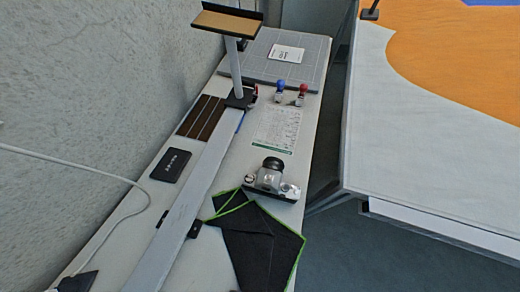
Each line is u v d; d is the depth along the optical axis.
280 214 0.426
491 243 0.316
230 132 0.517
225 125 0.530
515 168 0.380
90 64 0.332
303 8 1.633
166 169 0.469
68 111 0.320
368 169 0.372
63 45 0.300
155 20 0.430
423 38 0.612
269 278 0.364
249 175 0.402
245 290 0.340
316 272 1.003
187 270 0.373
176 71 0.523
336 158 1.370
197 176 0.444
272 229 0.408
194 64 0.596
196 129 0.558
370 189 0.350
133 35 0.389
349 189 0.350
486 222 0.328
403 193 0.348
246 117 0.586
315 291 0.965
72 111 0.324
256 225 0.397
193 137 0.542
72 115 0.325
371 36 0.631
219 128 0.524
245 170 0.485
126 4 0.369
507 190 0.357
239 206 0.432
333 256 1.041
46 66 0.289
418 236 1.110
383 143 0.406
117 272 0.375
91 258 0.389
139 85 0.422
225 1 0.706
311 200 0.639
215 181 0.468
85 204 0.386
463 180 0.365
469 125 0.432
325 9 1.613
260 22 0.394
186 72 0.566
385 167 0.375
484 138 0.414
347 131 0.424
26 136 0.289
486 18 0.645
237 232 0.404
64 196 0.350
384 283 0.994
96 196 0.400
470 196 0.349
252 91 0.591
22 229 0.320
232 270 0.371
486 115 0.446
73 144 0.337
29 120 0.287
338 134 1.490
